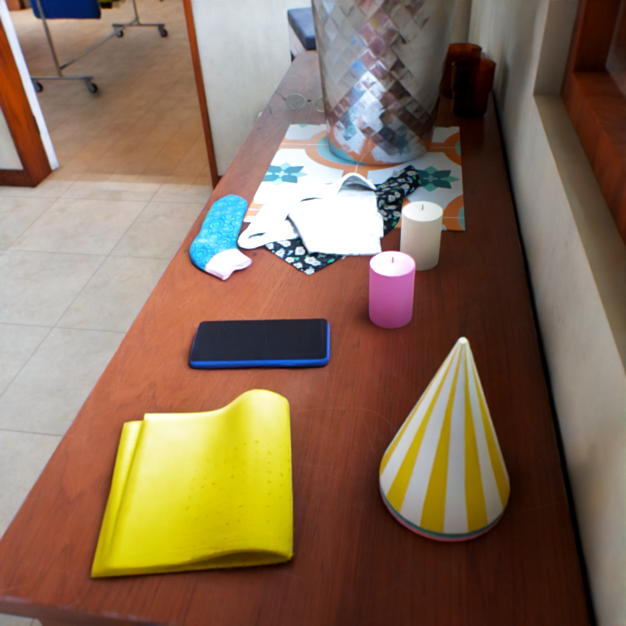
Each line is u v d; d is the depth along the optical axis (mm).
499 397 607
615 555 413
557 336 612
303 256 820
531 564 471
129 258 2416
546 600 449
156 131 3443
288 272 795
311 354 654
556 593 452
